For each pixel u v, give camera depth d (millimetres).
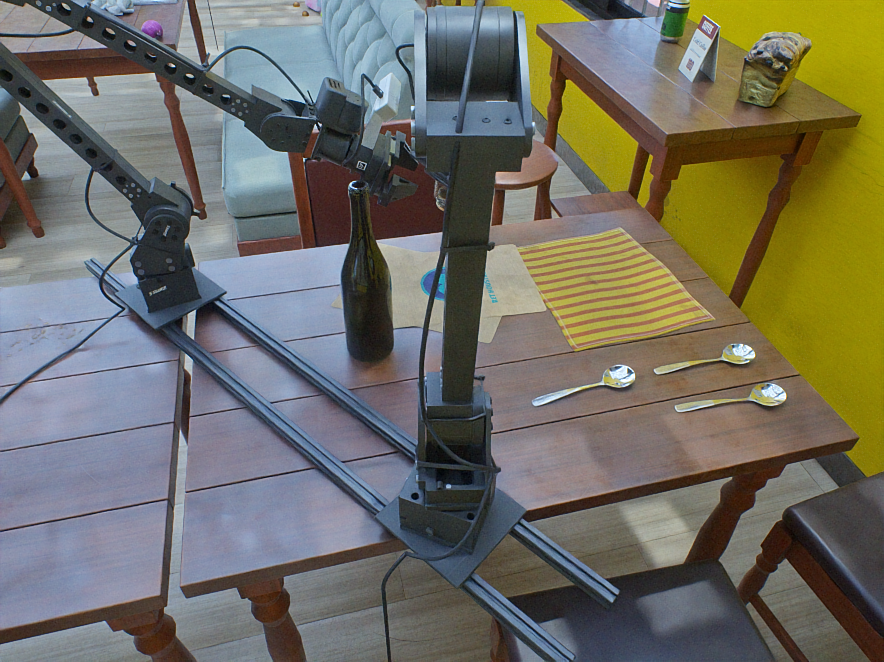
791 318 1867
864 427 1671
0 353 1039
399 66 2082
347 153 1053
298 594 1518
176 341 1046
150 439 913
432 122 441
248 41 3261
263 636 1444
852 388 1690
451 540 760
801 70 1697
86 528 806
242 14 5028
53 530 803
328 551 789
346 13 2857
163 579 764
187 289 1091
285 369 1025
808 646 1452
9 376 1001
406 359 1048
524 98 446
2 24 2352
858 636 1107
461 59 462
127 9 2470
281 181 2192
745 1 1857
